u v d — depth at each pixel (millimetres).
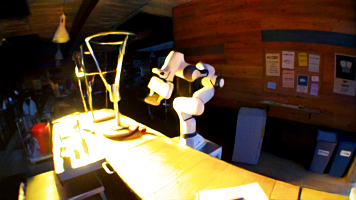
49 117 1632
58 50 3021
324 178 1304
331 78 1431
